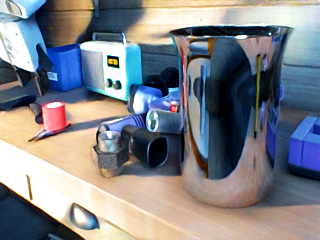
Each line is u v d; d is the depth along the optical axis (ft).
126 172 1.983
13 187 3.048
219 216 1.544
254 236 1.405
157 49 3.904
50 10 5.151
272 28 1.771
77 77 4.040
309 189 1.726
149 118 1.964
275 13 2.927
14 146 2.433
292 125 2.584
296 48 2.876
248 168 1.541
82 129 2.700
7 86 4.304
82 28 4.730
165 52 3.836
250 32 1.877
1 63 6.652
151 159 2.084
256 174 1.565
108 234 2.178
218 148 1.527
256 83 1.439
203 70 1.467
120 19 4.194
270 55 1.416
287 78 2.982
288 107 3.004
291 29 1.590
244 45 1.352
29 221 6.884
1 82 6.839
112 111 3.116
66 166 2.091
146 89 2.612
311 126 1.938
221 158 1.534
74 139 2.506
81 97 3.635
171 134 2.517
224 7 3.238
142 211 1.616
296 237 1.388
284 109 2.956
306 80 2.879
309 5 2.738
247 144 1.507
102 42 3.531
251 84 1.434
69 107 3.298
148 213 1.594
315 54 2.787
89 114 3.061
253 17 3.064
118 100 3.460
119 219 1.752
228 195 1.577
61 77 3.831
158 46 3.884
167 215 1.568
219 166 1.548
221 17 3.276
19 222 6.866
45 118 2.598
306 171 1.794
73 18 4.815
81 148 2.343
